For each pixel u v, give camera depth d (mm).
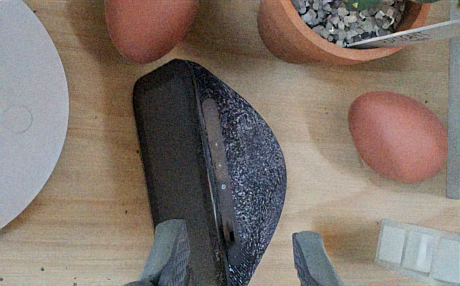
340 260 349
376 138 310
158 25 273
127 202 313
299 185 344
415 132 302
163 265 172
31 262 298
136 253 313
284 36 284
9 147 282
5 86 283
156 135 291
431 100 374
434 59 376
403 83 369
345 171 353
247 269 250
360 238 353
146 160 309
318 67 352
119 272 310
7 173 281
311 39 250
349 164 354
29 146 284
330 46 252
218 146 246
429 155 305
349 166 354
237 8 339
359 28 268
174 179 279
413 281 362
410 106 309
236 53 337
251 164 256
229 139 249
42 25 290
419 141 302
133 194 315
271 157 276
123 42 279
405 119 304
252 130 266
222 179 247
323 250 193
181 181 272
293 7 248
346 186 353
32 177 284
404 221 363
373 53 258
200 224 260
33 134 285
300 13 264
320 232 346
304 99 348
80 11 312
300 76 348
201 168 250
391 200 361
